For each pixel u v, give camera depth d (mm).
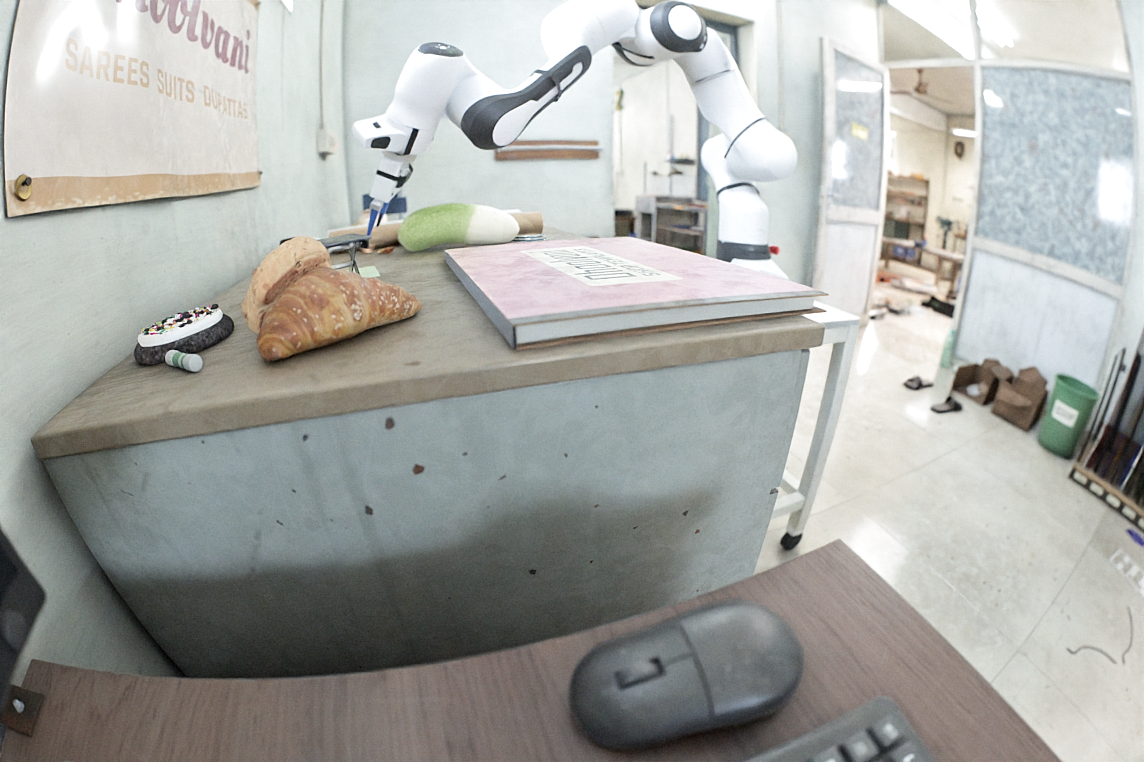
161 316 426
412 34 1690
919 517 1268
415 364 277
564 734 169
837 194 2596
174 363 281
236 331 370
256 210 773
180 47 365
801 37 2190
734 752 154
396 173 673
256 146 731
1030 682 606
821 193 2562
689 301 336
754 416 367
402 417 275
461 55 559
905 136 6643
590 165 2230
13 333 174
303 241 321
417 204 2060
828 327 893
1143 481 897
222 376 269
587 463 332
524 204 2219
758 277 430
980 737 121
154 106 334
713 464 374
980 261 2161
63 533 211
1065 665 589
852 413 1962
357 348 308
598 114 2124
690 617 191
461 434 292
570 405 308
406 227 728
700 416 348
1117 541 866
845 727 143
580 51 623
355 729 162
